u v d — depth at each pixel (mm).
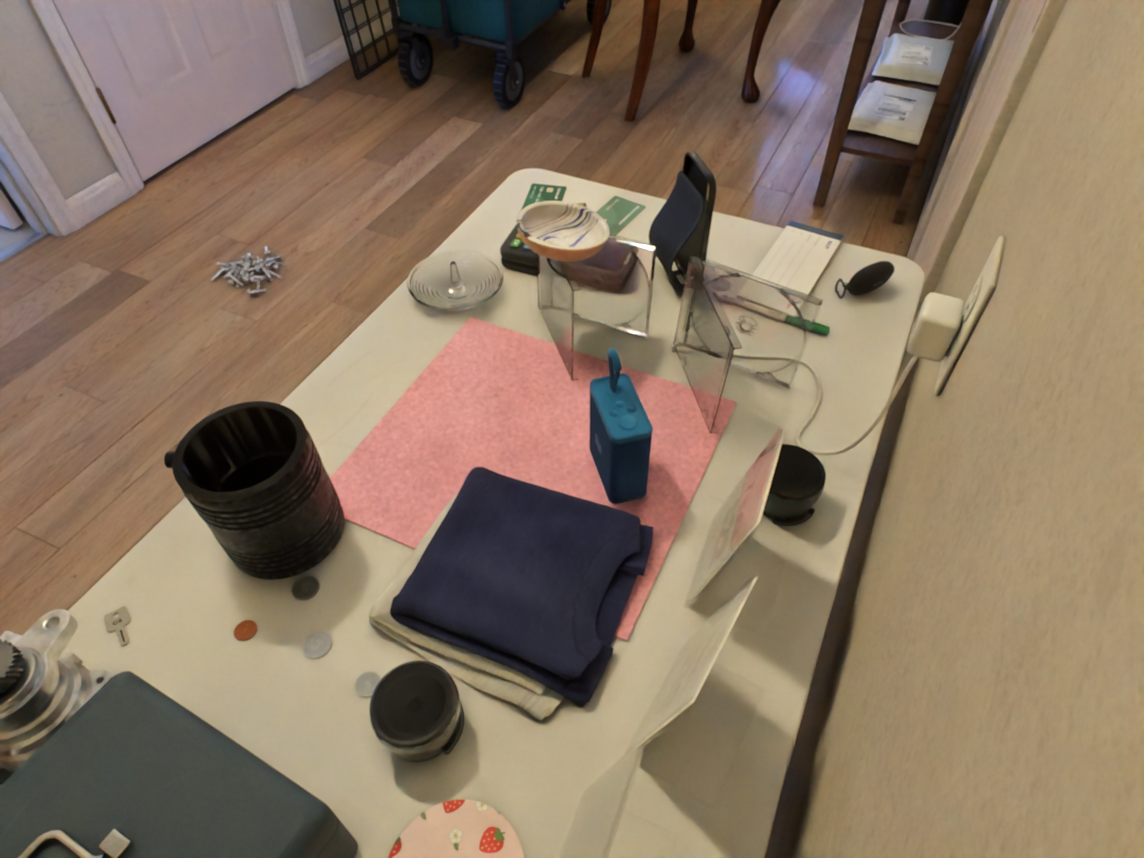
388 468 782
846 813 430
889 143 2279
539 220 837
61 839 472
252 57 2752
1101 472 235
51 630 573
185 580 701
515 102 2878
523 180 1153
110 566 1569
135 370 1950
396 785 582
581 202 1112
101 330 2051
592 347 905
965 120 1825
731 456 792
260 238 2329
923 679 360
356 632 664
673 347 898
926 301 623
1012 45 1379
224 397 1884
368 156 2650
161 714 526
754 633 661
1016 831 208
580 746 599
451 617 632
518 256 983
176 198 2474
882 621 526
